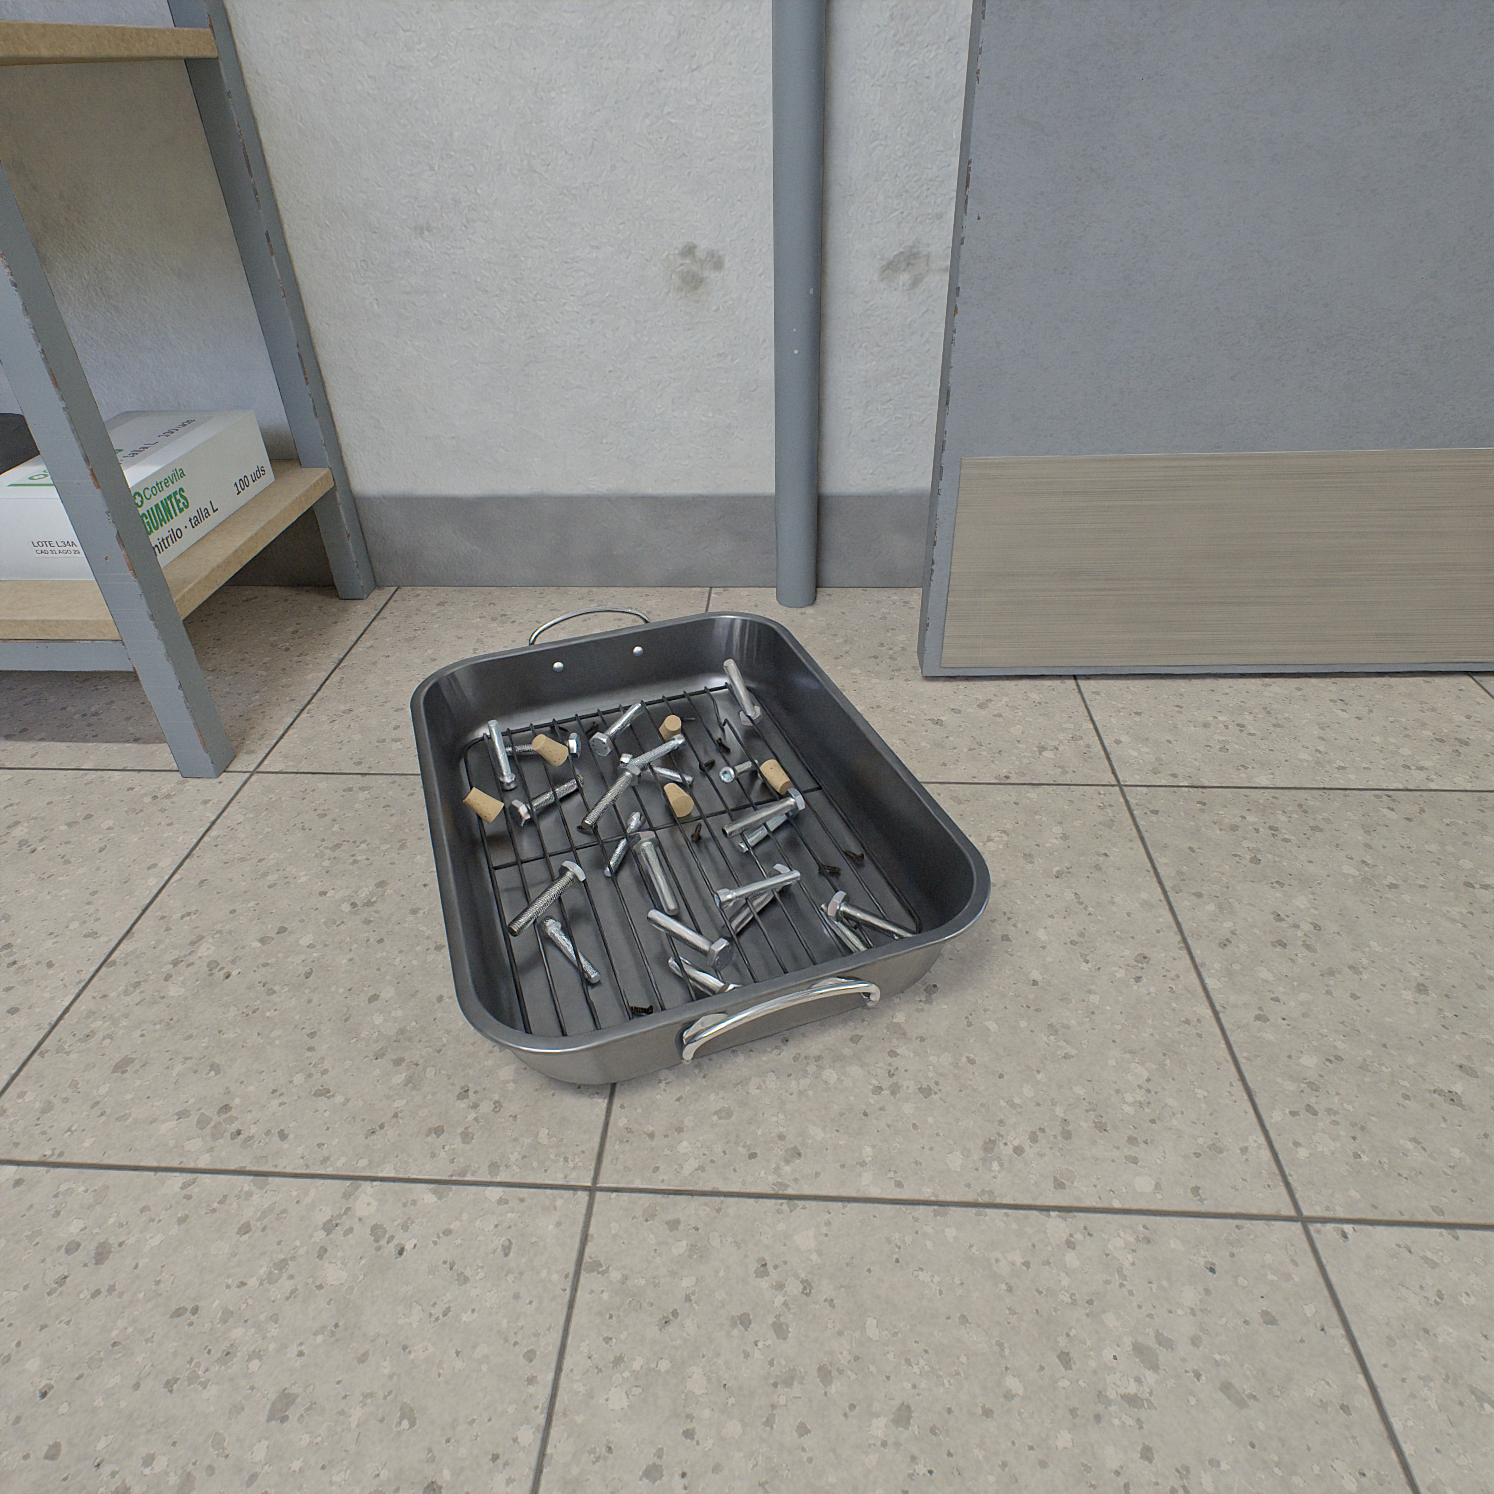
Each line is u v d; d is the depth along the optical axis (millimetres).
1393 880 640
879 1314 428
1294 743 768
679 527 991
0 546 734
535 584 1037
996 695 837
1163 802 713
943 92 770
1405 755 751
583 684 815
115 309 903
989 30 592
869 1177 481
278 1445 394
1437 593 791
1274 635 817
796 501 916
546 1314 432
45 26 587
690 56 767
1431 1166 477
